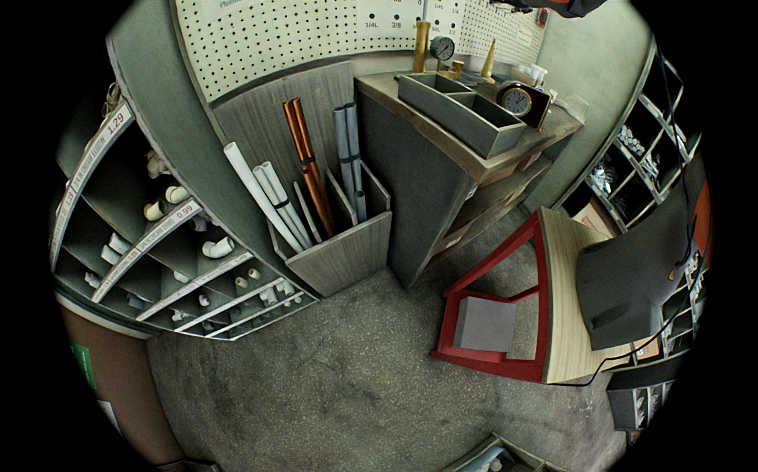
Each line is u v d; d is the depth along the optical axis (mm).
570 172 907
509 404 656
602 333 164
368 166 750
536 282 1064
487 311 762
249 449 439
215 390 625
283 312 897
